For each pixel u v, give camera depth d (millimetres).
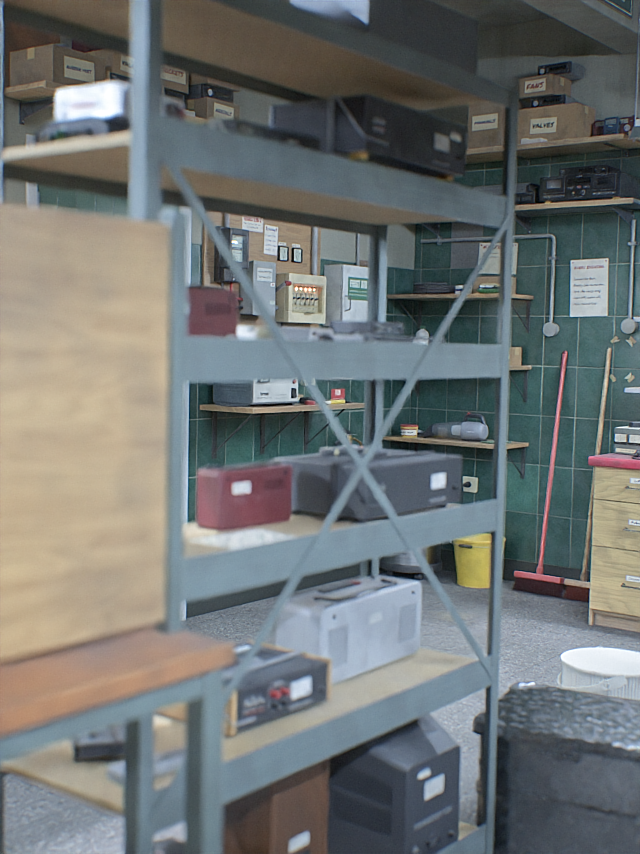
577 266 6069
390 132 2491
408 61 2352
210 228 1920
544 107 5916
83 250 1534
